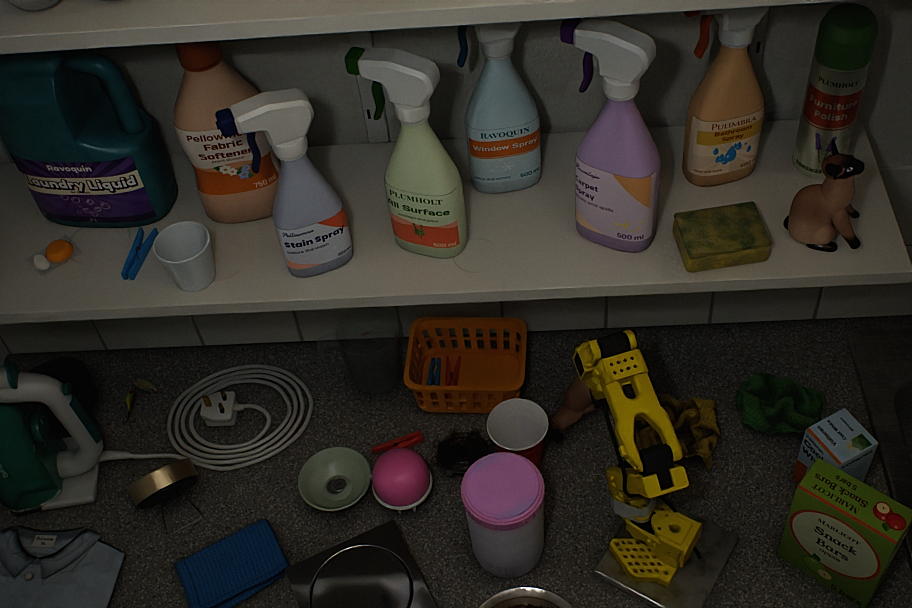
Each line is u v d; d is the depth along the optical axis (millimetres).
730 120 1172
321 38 1242
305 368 1633
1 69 1131
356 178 1305
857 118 1300
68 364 1619
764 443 1486
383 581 1344
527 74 1278
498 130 1192
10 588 1428
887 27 1223
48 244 1275
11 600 1417
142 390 1632
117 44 930
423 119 1077
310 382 1615
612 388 1228
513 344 1593
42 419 1455
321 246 1175
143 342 1668
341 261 1206
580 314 1607
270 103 1038
